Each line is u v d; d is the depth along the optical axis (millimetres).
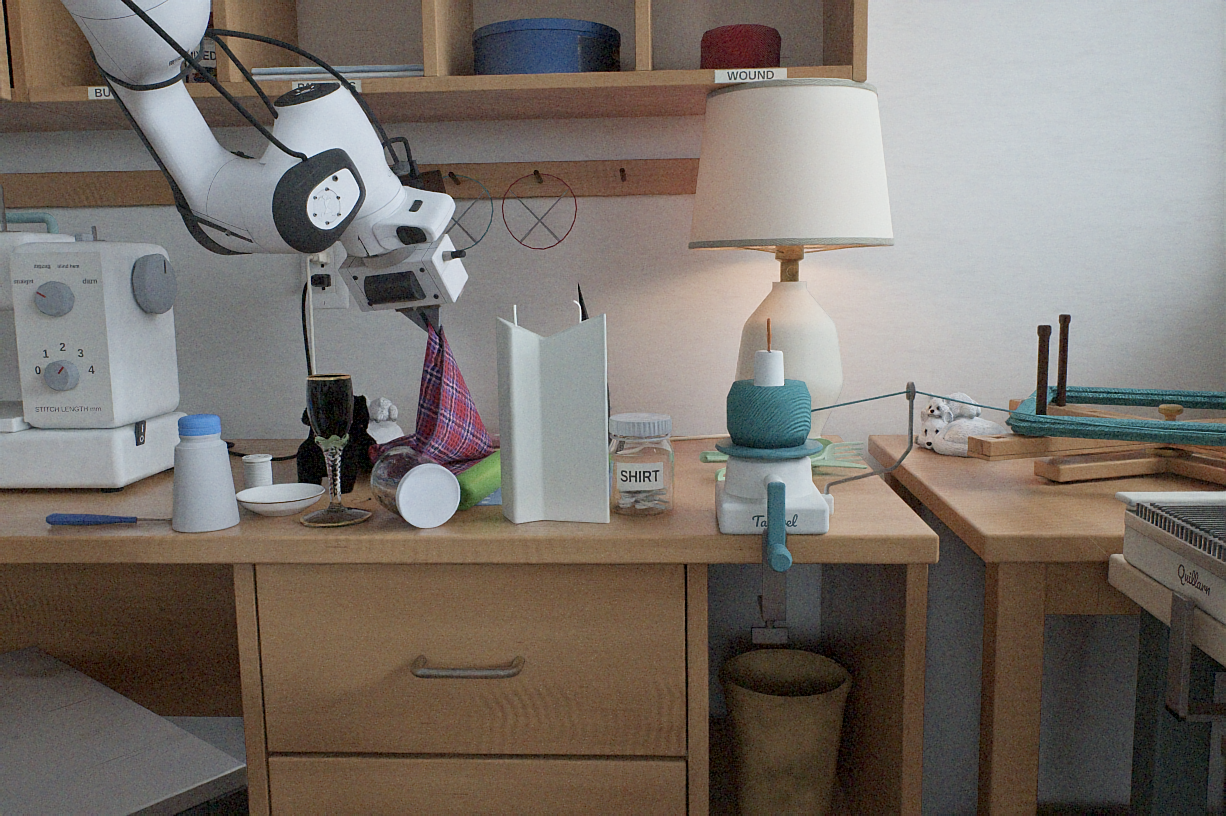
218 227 1019
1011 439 1099
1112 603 963
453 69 1313
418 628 986
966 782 1573
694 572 963
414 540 953
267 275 1525
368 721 1002
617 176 1460
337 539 957
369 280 1152
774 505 909
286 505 1022
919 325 1483
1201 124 1425
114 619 1558
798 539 933
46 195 1508
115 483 1154
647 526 974
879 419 1505
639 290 1498
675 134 1465
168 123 975
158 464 1234
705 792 993
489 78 1223
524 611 978
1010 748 974
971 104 1438
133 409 1182
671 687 980
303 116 998
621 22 1440
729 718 1226
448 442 1201
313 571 984
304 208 977
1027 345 1479
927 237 1465
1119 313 1465
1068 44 1420
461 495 1040
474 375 1528
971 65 1430
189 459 973
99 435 1148
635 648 977
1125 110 1428
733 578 1549
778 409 939
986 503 1045
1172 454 1165
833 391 1291
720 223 1232
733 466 968
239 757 1633
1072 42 1419
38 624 1566
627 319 1505
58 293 1119
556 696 988
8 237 1162
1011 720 970
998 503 1044
